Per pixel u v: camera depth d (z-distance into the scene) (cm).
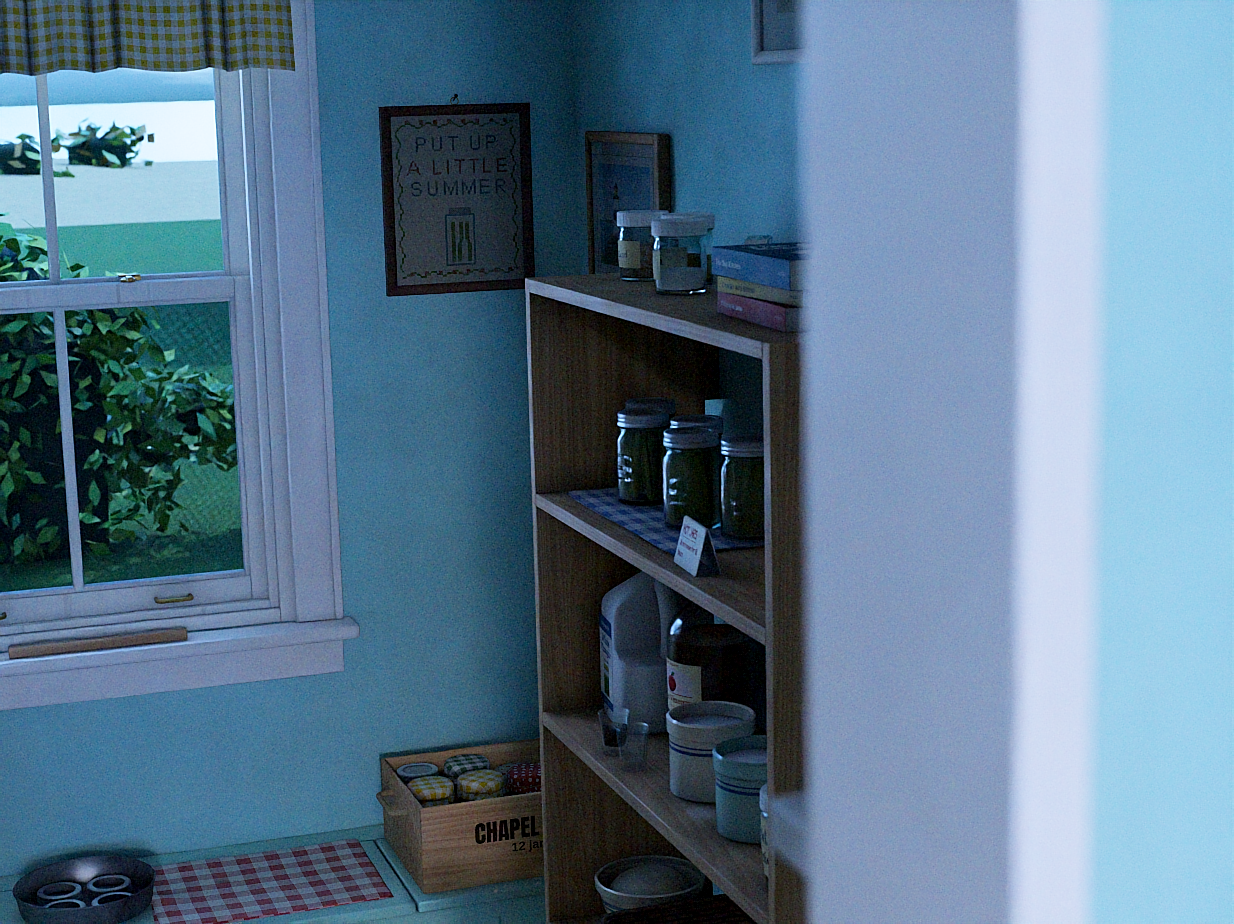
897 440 47.3
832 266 49.8
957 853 46.2
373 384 365.9
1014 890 43.9
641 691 300.5
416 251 363.8
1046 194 41.2
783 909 232.6
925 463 46.1
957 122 43.5
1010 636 43.1
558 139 370.0
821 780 53.0
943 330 44.8
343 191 358.5
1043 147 41.0
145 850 365.6
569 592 312.6
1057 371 42.0
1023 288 41.5
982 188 42.7
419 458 370.9
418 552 373.7
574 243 374.2
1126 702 44.3
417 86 359.9
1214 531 44.4
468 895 344.9
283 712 370.1
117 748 361.0
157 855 365.8
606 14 350.2
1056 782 43.6
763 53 286.1
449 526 374.9
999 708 43.8
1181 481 43.9
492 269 369.0
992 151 42.2
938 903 47.3
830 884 53.0
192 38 336.5
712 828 263.3
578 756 298.5
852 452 49.6
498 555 379.0
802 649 228.0
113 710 359.6
